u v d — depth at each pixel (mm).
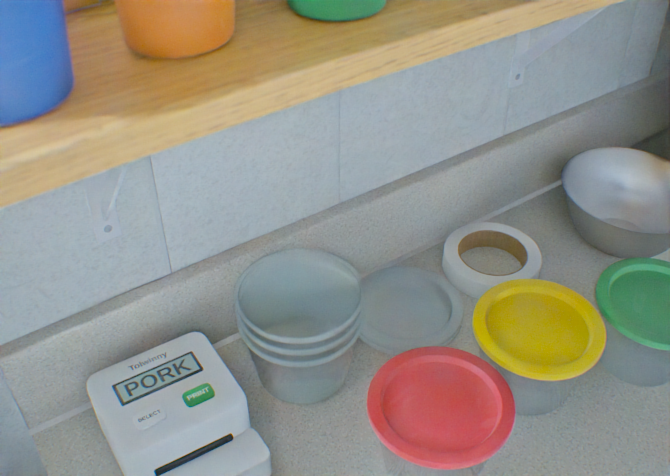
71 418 678
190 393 611
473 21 416
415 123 768
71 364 650
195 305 701
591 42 871
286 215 732
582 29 846
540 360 636
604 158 896
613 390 701
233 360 735
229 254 705
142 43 369
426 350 638
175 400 609
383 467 640
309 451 653
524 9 435
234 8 387
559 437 661
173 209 647
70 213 587
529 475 631
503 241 855
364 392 704
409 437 577
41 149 312
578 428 668
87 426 671
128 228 630
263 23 410
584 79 904
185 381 625
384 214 791
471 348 745
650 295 695
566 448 651
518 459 644
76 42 395
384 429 575
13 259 579
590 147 966
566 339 653
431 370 629
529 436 662
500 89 818
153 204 634
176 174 628
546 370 619
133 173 602
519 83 829
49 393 653
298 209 738
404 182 794
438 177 810
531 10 439
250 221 709
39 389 644
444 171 812
